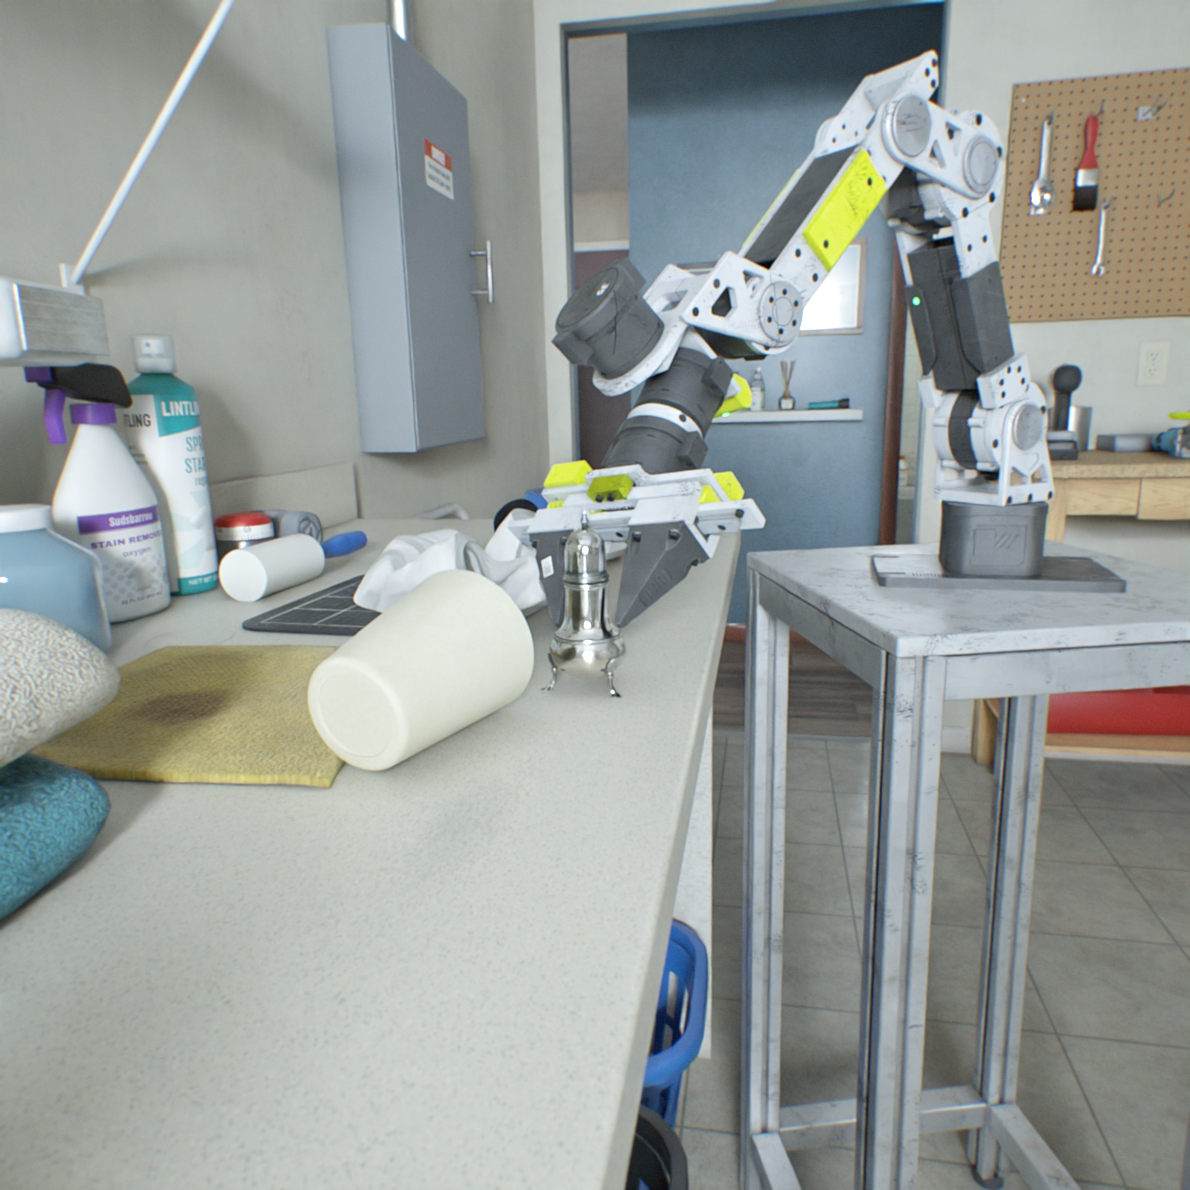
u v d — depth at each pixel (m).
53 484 0.854
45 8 0.841
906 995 0.760
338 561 1.071
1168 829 2.254
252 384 1.175
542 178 2.602
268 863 0.379
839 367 3.665
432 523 1.371
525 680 0.527
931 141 0.702
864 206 0.682
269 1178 0.227
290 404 1.268
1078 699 2.265
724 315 0.665
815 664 3.639
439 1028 0.278
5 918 0.344
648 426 0.620
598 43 3.654
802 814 2.367
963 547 0.855
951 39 2.347
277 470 1.237
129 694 0.590
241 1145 0.237
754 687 1.056
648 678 0.608
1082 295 2.400
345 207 1.406
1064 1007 1.625
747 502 0.548
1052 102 2.319
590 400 4.031
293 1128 0.242
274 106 1.220
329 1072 0.261
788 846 2.205
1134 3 2.263
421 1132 0.239
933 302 0.800
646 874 0.362
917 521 2.653
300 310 1.292
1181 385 2.425
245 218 1.155
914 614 0.754
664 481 0.589
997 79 2.348
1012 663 0.704
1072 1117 1.386
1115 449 2.352
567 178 2.637
